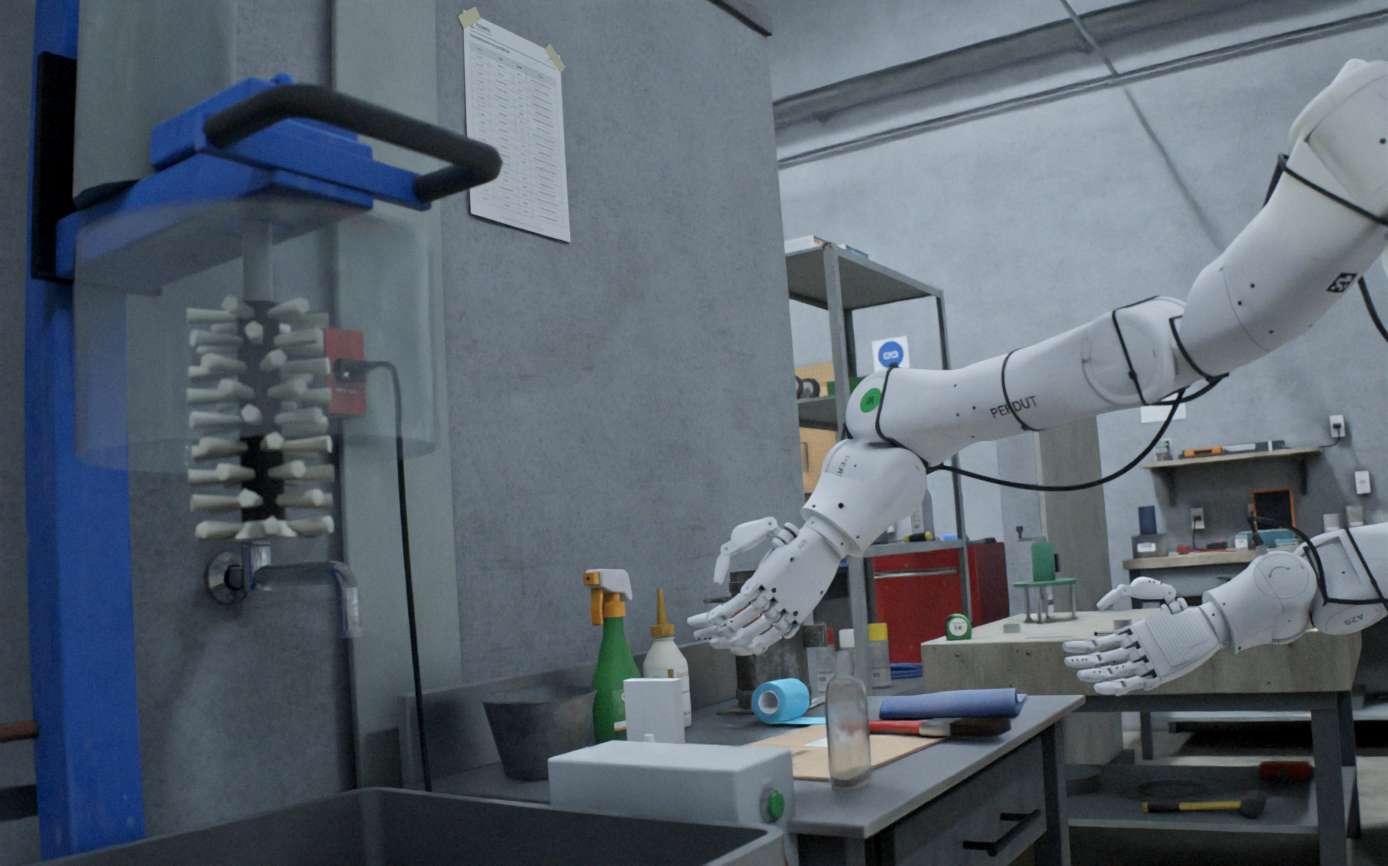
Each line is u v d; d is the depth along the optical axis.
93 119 0.840
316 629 1.227
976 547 4.117
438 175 0.820
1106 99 5.484
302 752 1.190
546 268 1.628
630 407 1.763
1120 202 5.434
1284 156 0.871
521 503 1.531
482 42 1.558
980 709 1.422
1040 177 5.665
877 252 6.159
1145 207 5.365
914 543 3.638
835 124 6.329
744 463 2.033
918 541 3.867
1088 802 3.140
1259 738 4.805
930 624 4.177
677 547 1.829
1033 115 5.693
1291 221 0.828
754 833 0.877
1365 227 0.789
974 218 5.856
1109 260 5.457
